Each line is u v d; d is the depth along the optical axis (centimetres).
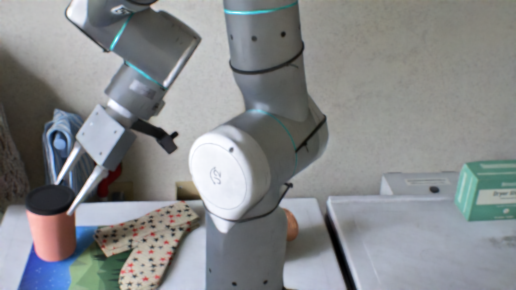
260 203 94.8
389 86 159.4
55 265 131.4
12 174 149.4
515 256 141.3
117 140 123.6
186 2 144.5
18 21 142.8
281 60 93.3
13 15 142.1
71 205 127.7
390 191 164.7
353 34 152.0
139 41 114.2
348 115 162.1
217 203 95.3
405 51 155.3
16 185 149.9
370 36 152.6
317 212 151.1
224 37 149.2
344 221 149.6
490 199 148.9
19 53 146.3
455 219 151.9
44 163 152.3
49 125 146.5
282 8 91.0
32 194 129.4
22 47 145.7
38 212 125.0
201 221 146.1
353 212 152.6
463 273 135.8
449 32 154.1
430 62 157.4
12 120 153.8
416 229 148.0
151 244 136.9
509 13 153.4
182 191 167.4
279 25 91.5
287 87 95.3
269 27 91.2
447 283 132.9
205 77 153.4
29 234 139.7
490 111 165.6
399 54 155.6
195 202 152.4
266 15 90.6
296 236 138.6
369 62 155.8
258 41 91.9
